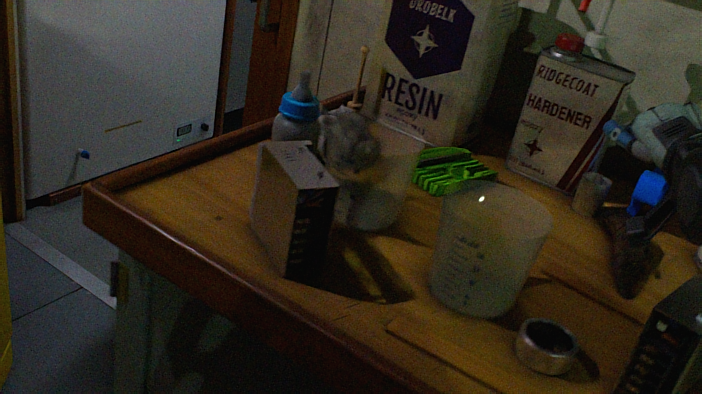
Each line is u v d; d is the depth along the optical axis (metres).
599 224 0.869
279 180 0.644
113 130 2.423
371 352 0.561
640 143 0.702
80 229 2.237
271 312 0.599
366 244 0.729
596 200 0.871
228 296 0.625
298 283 0.649
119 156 2.498
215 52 2.693
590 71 0.858
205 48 2.637
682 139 0.628
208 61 2.681
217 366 0.750
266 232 0.682
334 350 0.571
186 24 2.504
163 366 0.808
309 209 0.637
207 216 0.719
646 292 0.750
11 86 1.996
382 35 0.973
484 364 0.593
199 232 0.691
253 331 0.620
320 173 0.633
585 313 0.694
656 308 0.548
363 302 0.643
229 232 0.701
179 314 0.759
